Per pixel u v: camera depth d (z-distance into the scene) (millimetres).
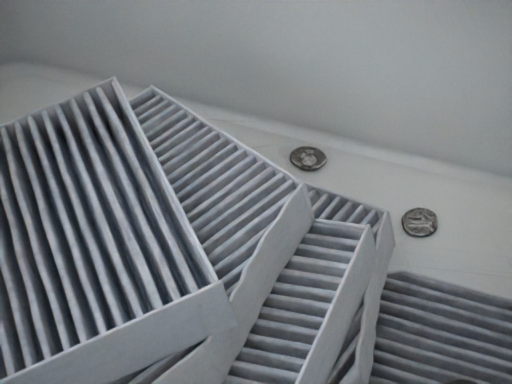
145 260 458
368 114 679
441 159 683
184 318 424
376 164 689
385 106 669
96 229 511
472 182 676
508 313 564
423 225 644
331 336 470
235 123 719
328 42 651
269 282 484
